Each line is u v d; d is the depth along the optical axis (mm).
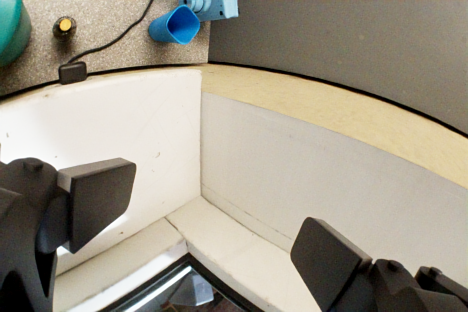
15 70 146
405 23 250
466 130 221
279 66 480
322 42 388
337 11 335
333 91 308
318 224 66
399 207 92
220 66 522
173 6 338
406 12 237
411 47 262
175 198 191
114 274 118
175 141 166
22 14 79
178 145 171
